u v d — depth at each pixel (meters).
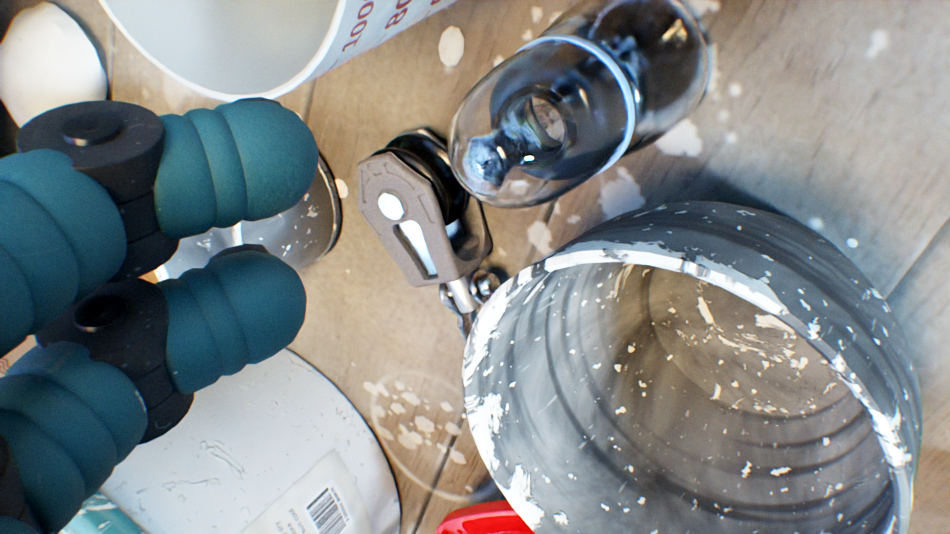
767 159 0.354
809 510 0.358
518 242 0.435
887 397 0.272
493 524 0.472
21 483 0.080
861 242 0.349
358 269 0.501
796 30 0.328
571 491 0.377
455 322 0.480
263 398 0.527
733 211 0.312
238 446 0.500
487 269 0.453
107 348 0.089
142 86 0.528
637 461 0.394
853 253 0.352
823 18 0.321
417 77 0.424
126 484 0.464
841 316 0.279
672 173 0.378
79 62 0.521
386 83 0.435
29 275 0.077
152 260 0.090
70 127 0.086
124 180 0.084
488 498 0.529
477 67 0.404
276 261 0.100
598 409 0.397
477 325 0.331
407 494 0.567
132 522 0.444
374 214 0.427
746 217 0.308
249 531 0.479
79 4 0.526
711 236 0.293
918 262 0.353
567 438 0.386
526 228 0.429
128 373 0.090
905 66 0.314
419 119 0.434
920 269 0.342
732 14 0.337
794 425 0.385
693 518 0.379
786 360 0.380
